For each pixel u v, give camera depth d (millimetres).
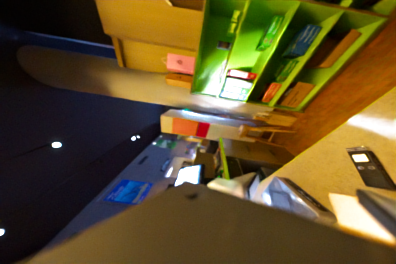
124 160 5313
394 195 152
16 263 2401
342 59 988
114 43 1534
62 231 3174
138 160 6186
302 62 1011
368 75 862
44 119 2226
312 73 1251
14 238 2264
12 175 2013
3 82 1679
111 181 4786
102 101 3362
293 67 1095
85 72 1782
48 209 2723
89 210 3727
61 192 2912
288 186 269
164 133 9595
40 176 2404
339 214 163
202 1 1190
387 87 754
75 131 2848
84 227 3323
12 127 1871
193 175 936
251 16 1001
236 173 865
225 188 56
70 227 3276
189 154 7412
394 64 751
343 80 1017
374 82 820
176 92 1870
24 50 1732
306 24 984
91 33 1667
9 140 1877
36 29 1690
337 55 1000
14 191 2089
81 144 3089
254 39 1164
